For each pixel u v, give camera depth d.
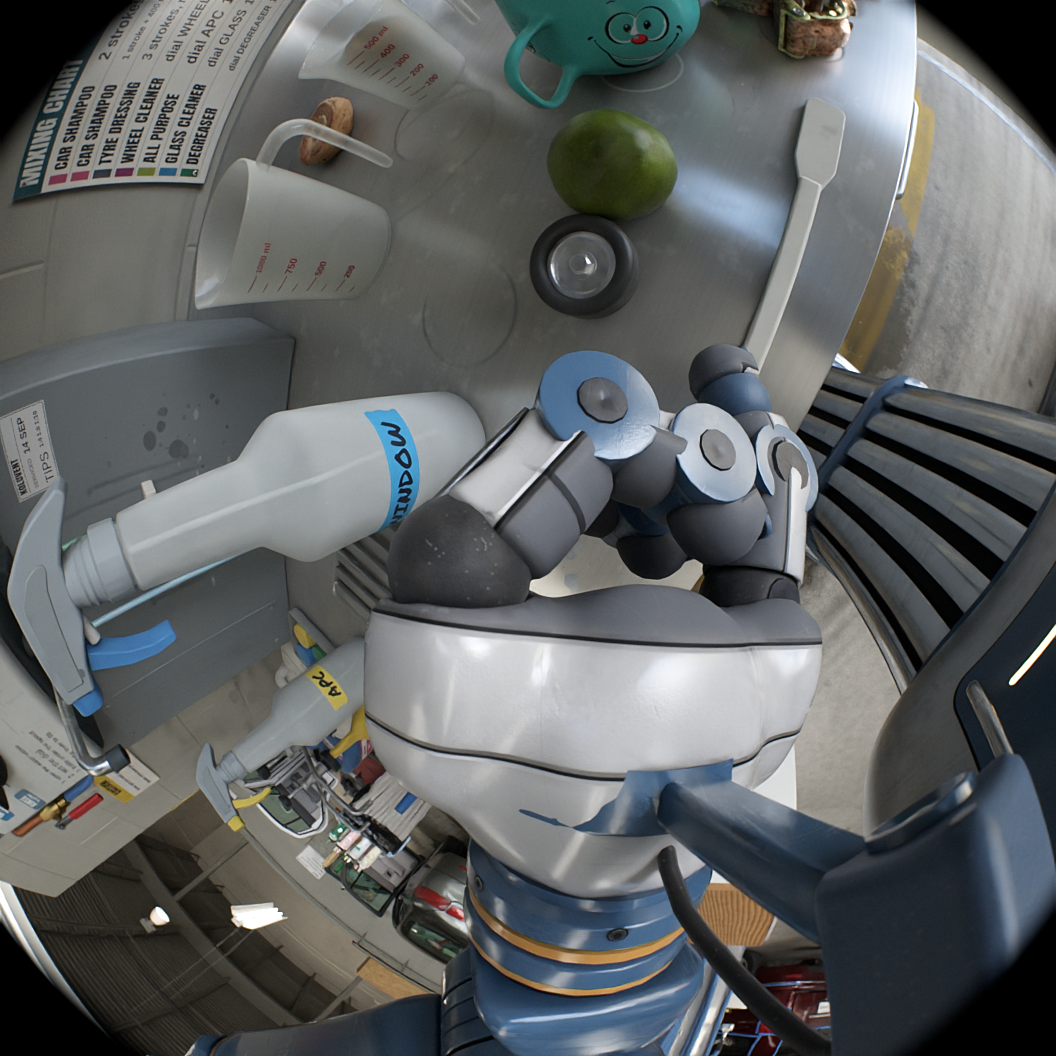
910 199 0.359
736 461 0.065
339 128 0.201
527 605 0.057
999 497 0.115
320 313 0.317
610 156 0.112
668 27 0.061
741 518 0.063
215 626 0.433
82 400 0.150
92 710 0.074
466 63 0.149
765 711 0.054
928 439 0.206
